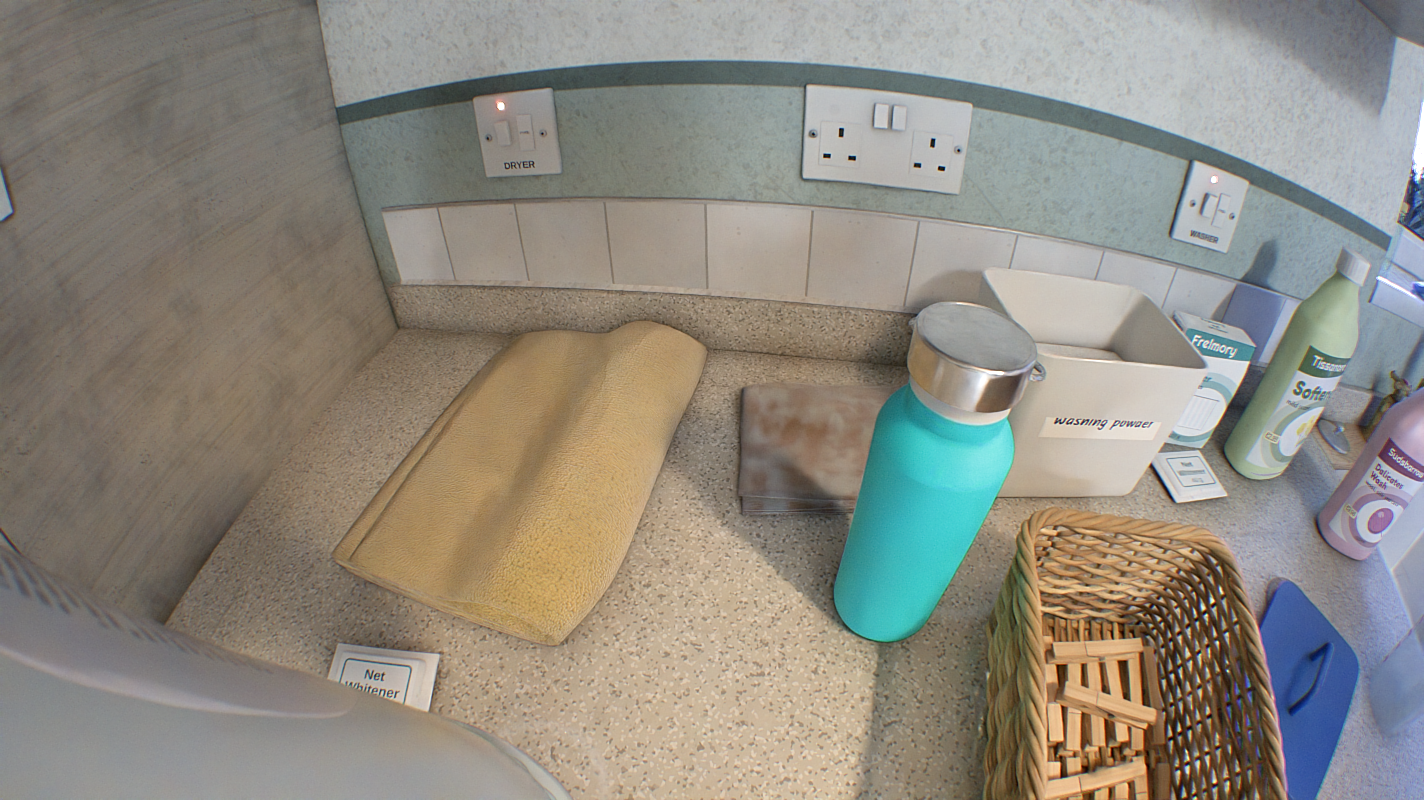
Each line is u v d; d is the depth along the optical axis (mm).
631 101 460
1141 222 420
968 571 368
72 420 236
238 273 407
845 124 432
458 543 376
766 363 573
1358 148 261
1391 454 230
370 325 622
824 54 405
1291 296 396
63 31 145
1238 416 476
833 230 498
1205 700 213
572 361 547
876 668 317
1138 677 261
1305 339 306
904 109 408
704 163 487
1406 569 388
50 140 173
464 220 557
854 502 416
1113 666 271
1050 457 381
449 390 552
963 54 378
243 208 398
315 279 516
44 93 152
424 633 338
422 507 399
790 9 386
